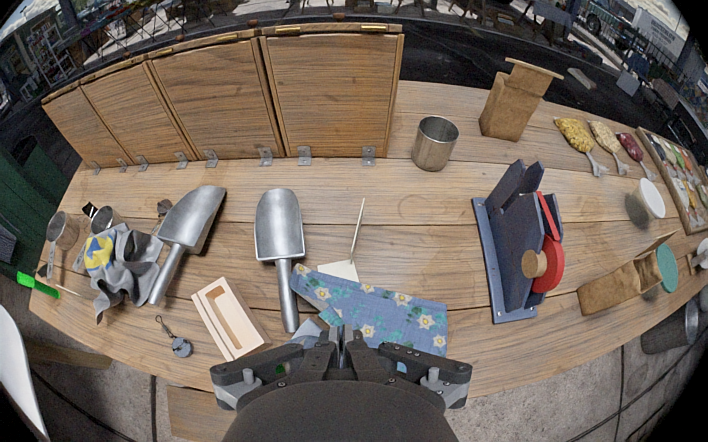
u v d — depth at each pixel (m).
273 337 0.331
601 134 0.528
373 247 0.401
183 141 0.453
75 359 0.678
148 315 0.335
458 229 0.414
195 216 0.426
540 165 0.313
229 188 0.463
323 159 0.494
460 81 2.126
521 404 0.836
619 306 0.308
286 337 0.331
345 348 0.153
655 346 0.682
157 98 0.359
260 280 0.375
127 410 0.783
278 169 0.483
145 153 0.476
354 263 0.389
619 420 0.568
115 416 0.740
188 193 0.430
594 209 0.427
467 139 0.523
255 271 0.382
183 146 0.465
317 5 3.409
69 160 1.774
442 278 0.372
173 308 0.345
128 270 0.344
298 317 0.334
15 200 0.853
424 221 0.423
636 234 0.386
